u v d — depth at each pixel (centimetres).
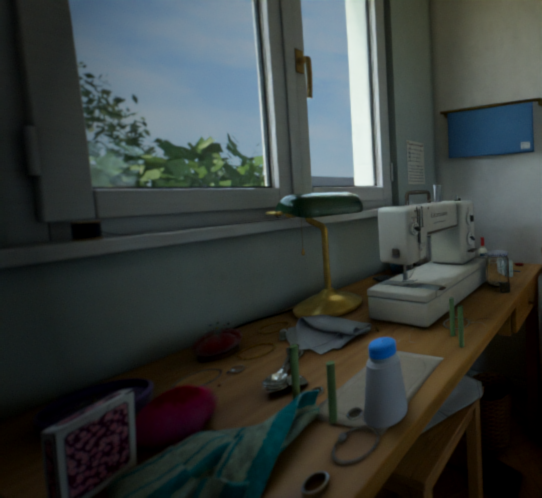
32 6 54.9
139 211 65.3
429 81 169.6
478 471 94.6
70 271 56.8
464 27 164.3
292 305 94.2
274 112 91.5
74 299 57.1
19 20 53.8
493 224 164.1
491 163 162.7
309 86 96.6
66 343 56.4
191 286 71.8
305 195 81.6
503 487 108.2
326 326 72.7
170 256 68.5
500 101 159.1
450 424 81.5
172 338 68.8
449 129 163.8
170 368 62.0
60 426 34.5
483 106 155.5
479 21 161.0
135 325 63.8
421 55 162.6
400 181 144.7
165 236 64.3
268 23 90.4
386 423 43.8
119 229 64.5
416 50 158.3
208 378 57.9
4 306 51.1
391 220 77.3
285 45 93.8
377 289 79.5
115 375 61.5
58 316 55.7
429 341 68.8
